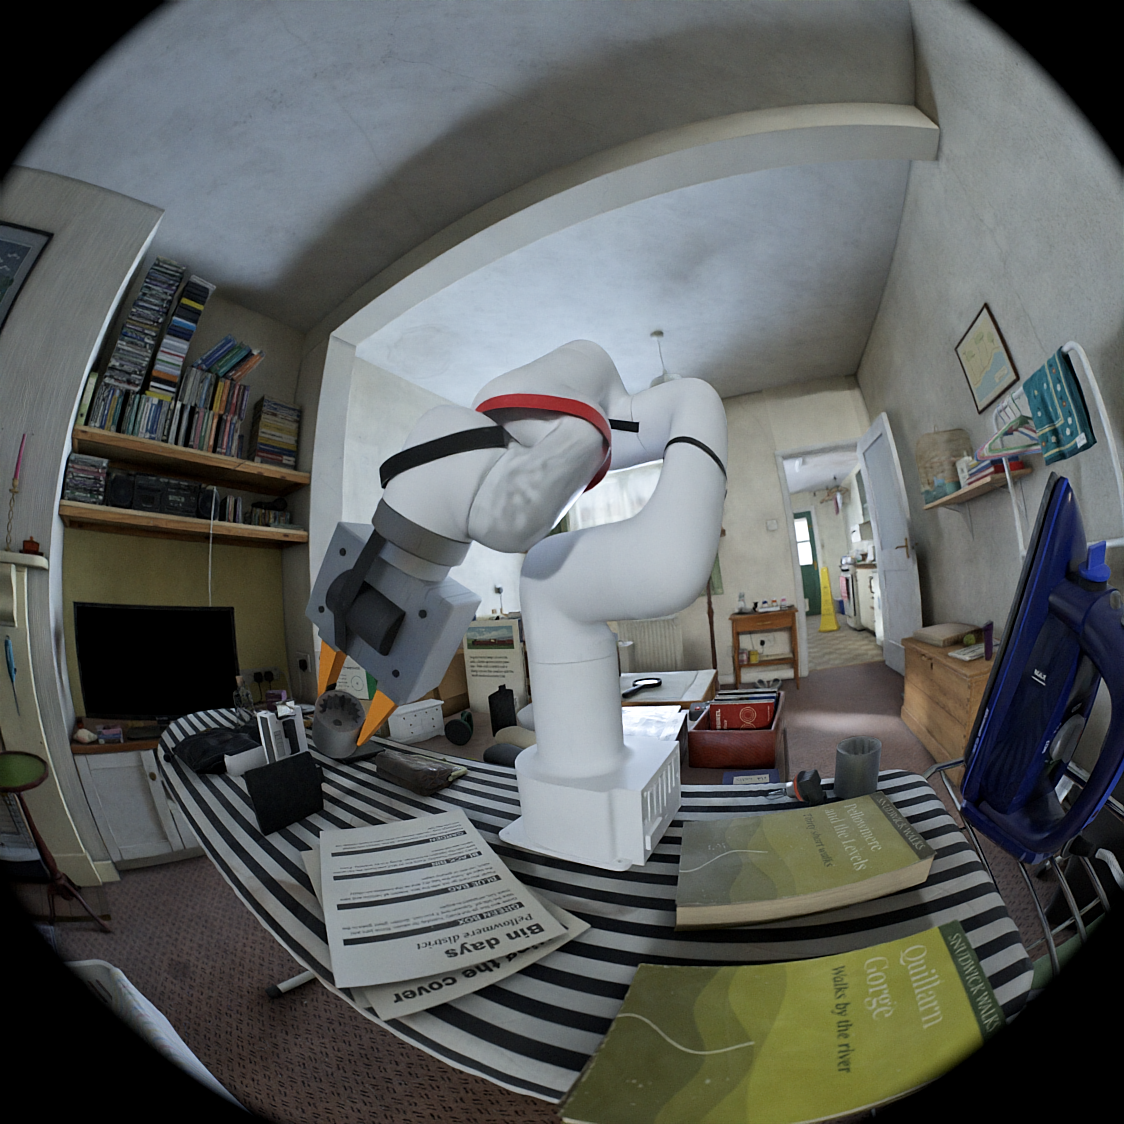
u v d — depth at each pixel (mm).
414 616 270
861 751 294
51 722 406
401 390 2835
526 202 1316
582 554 309
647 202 1481
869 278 1806
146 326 946
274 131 731
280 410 1765
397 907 184
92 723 676
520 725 835
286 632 1781
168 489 1108
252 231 1178
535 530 263
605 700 320
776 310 2294
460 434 255
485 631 972
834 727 1897
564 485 275
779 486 3391
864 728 1745
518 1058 70
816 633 4992
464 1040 80
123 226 606
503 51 682
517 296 2140
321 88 635
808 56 544
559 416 313
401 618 268
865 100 645
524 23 568
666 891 212
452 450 254
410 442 264
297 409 1860
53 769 334
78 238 409
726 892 174
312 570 1702
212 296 1442
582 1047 79
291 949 126
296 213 1191
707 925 163
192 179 725
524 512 254
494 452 259
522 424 319
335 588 267
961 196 674
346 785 400
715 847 230
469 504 255
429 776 399
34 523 483
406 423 2856
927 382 1709
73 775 411
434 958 139
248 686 1499
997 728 169
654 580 271
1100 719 341
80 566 838
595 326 2510
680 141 1026
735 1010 78
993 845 464
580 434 295
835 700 2325
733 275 1986
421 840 282
